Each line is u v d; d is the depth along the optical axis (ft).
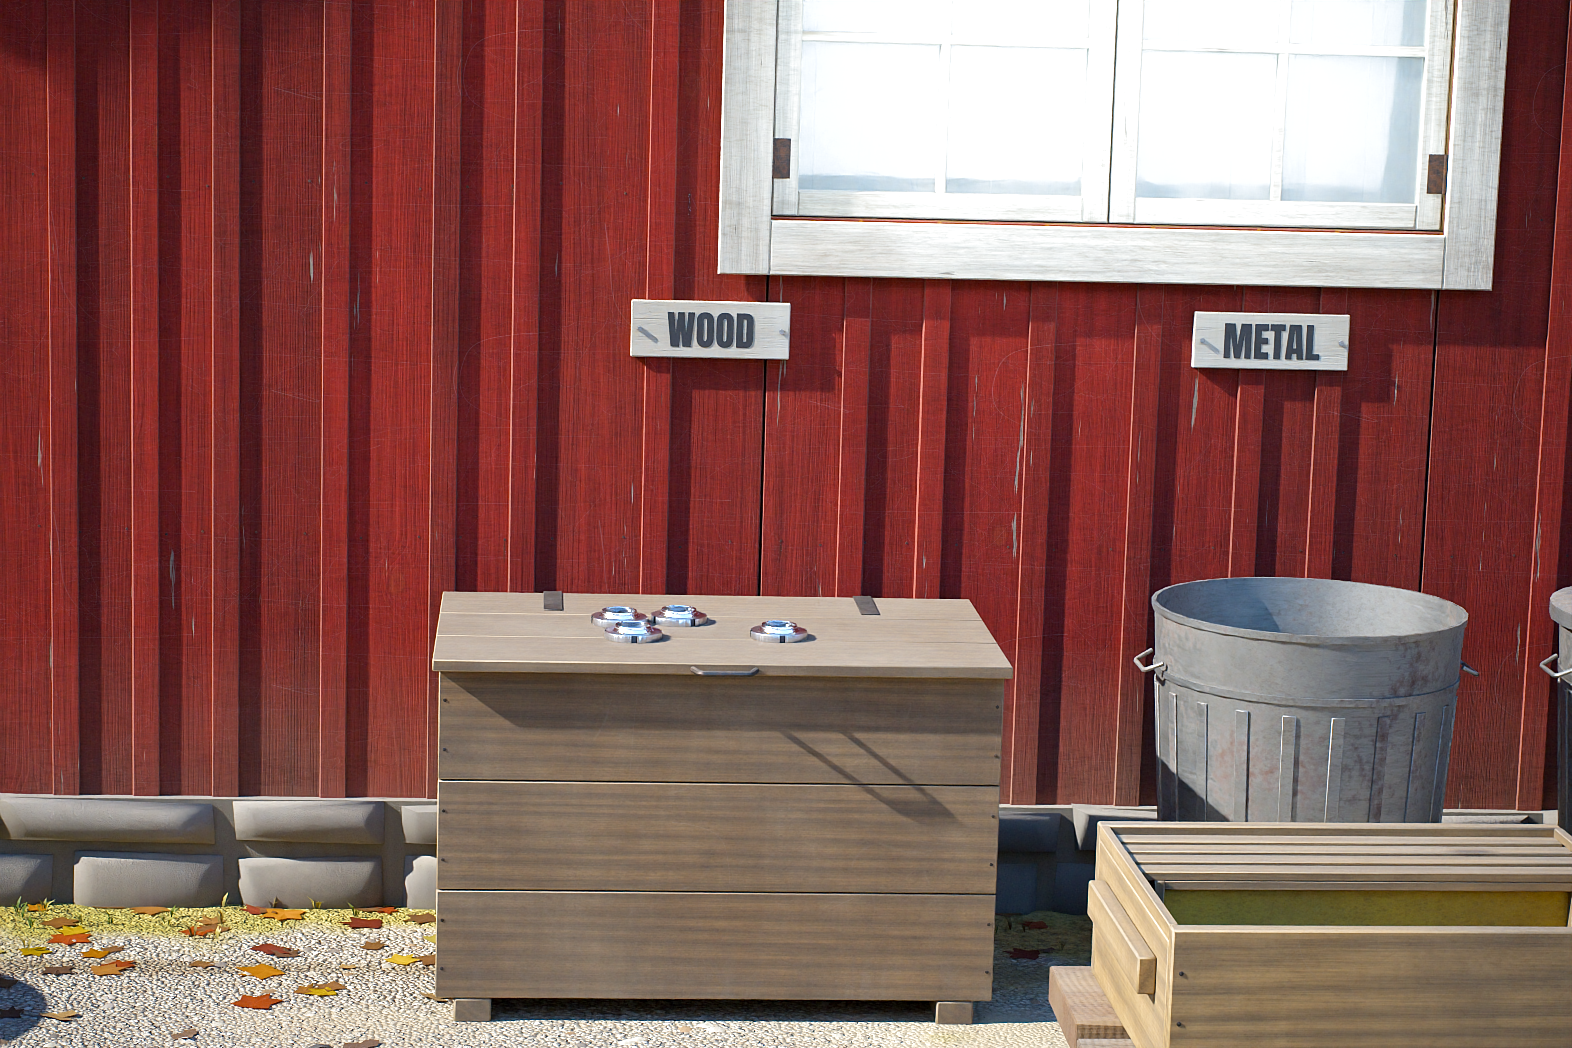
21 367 19.711
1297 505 20.375
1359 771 18.421
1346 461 20.351
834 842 18.166
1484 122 19.980
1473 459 20.403
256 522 19.957
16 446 19.785
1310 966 10.866
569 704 17.940
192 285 19.700
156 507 19.878
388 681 20.170
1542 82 20.050
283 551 19.997
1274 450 20.309
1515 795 20.774
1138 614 20.396
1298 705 18.326
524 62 19.596
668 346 19.902
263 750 20.187
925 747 18.114
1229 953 10.835
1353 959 10.874
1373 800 18.473
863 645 18.446
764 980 18.268
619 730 17.982
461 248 19.772
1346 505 20.396
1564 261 20.216
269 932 19.704
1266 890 11.656
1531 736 20.694
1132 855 11.766
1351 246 20.048
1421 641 18.399
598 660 17.867
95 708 20.075
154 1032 17.873
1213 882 11.592
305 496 19.951
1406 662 18.371
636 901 18.145
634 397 19.988
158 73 19.486
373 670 20.153
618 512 20.096
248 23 19.474
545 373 19.928
